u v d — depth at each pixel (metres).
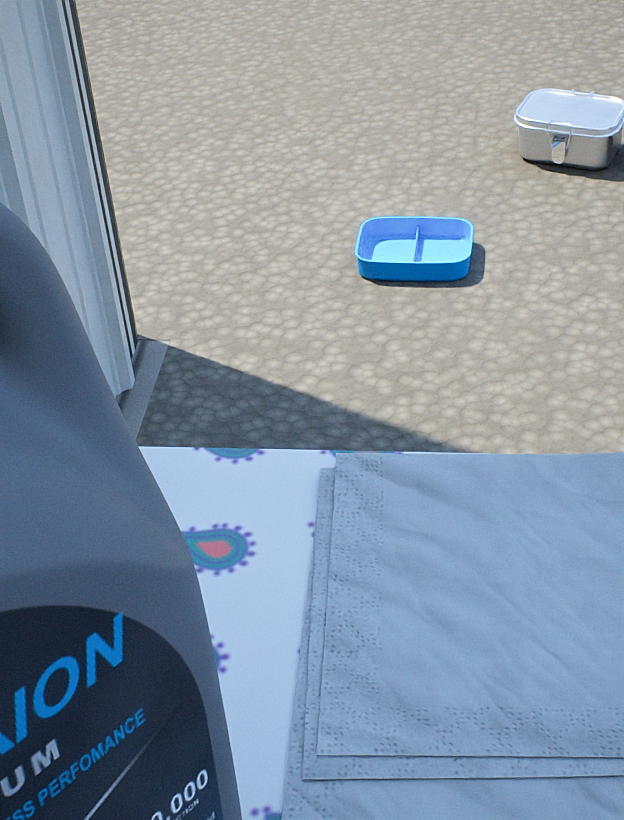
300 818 0.457
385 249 2.142
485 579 0.536
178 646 0.329
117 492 0.316
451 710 0.485
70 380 0.315
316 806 0.460
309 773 0.469
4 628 0.279
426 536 0.557
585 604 0.521
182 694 0.337
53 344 0.310
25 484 0.289
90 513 0.299
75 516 0.295
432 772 0.466
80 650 0.300
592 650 0.503
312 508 0.582
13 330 0.305
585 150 2.271
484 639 0.511
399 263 2.042
